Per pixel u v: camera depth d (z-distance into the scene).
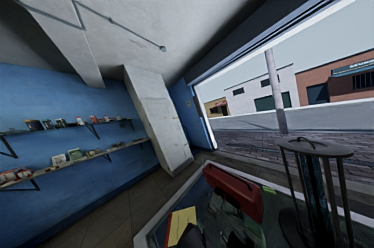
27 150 0.865
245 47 0.935
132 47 0.954
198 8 0.719
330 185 0.129
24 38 0.693
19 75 0.897
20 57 0.830
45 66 0.979
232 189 0.293
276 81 2.031
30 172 0.778
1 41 0.683
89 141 1.170
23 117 0.877
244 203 0.268
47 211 0.888
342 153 0.116
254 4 0.770
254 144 2.004
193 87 1.819
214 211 0.432
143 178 1.543
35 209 0.847
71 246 0.768
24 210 0.811
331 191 0.130
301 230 0.200
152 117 1.313
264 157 1.471
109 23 0.703
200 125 1.987
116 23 0.704
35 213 0.844
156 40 0.928
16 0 0.404
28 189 0.798
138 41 0.900
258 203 0.255
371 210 0.631
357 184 0.813
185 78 1.663
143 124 1.659
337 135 1.705
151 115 1.307
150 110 1.303
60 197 0.952
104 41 0.834
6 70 0.854
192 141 2.475
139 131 1.643
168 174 1.517
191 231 0.118
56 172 0.959
